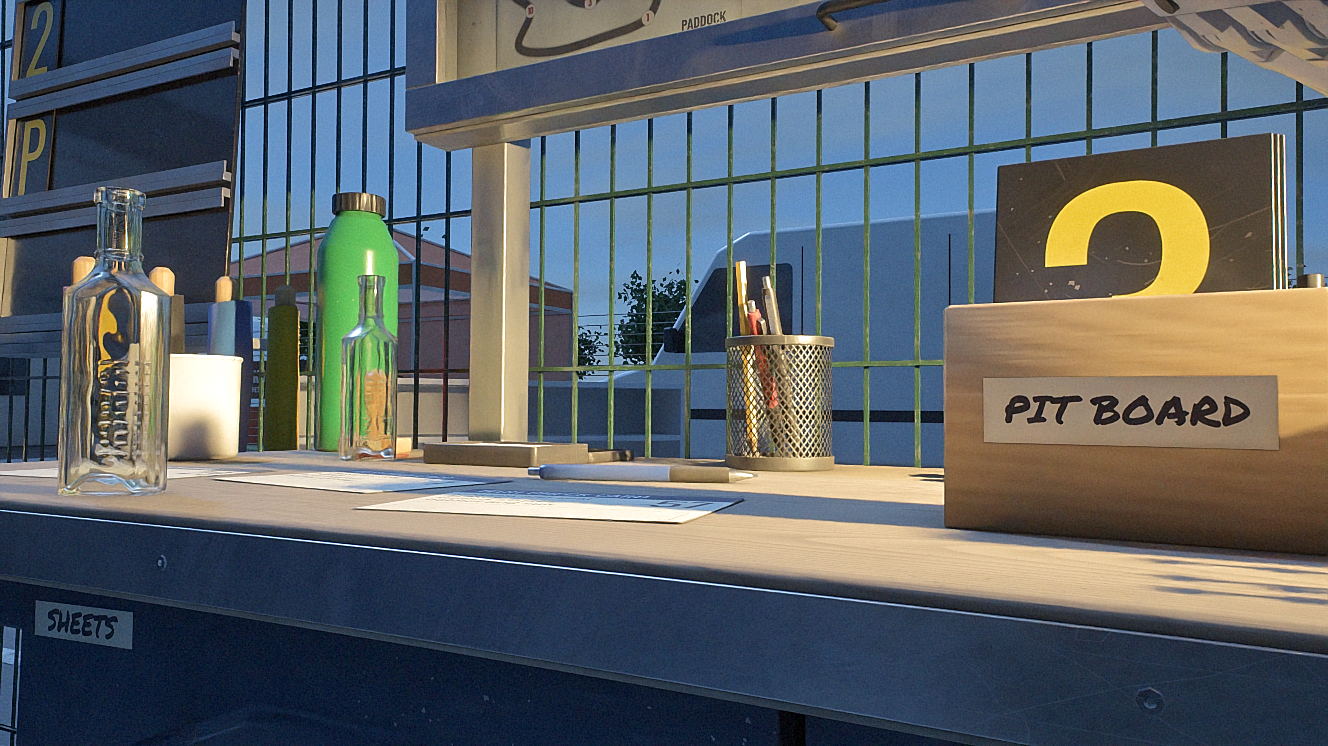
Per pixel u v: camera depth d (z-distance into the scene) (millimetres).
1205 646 214
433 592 327
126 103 1413
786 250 8687
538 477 604
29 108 1518
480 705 368
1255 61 211
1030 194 412
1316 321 308
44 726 510
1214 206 377
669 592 282
